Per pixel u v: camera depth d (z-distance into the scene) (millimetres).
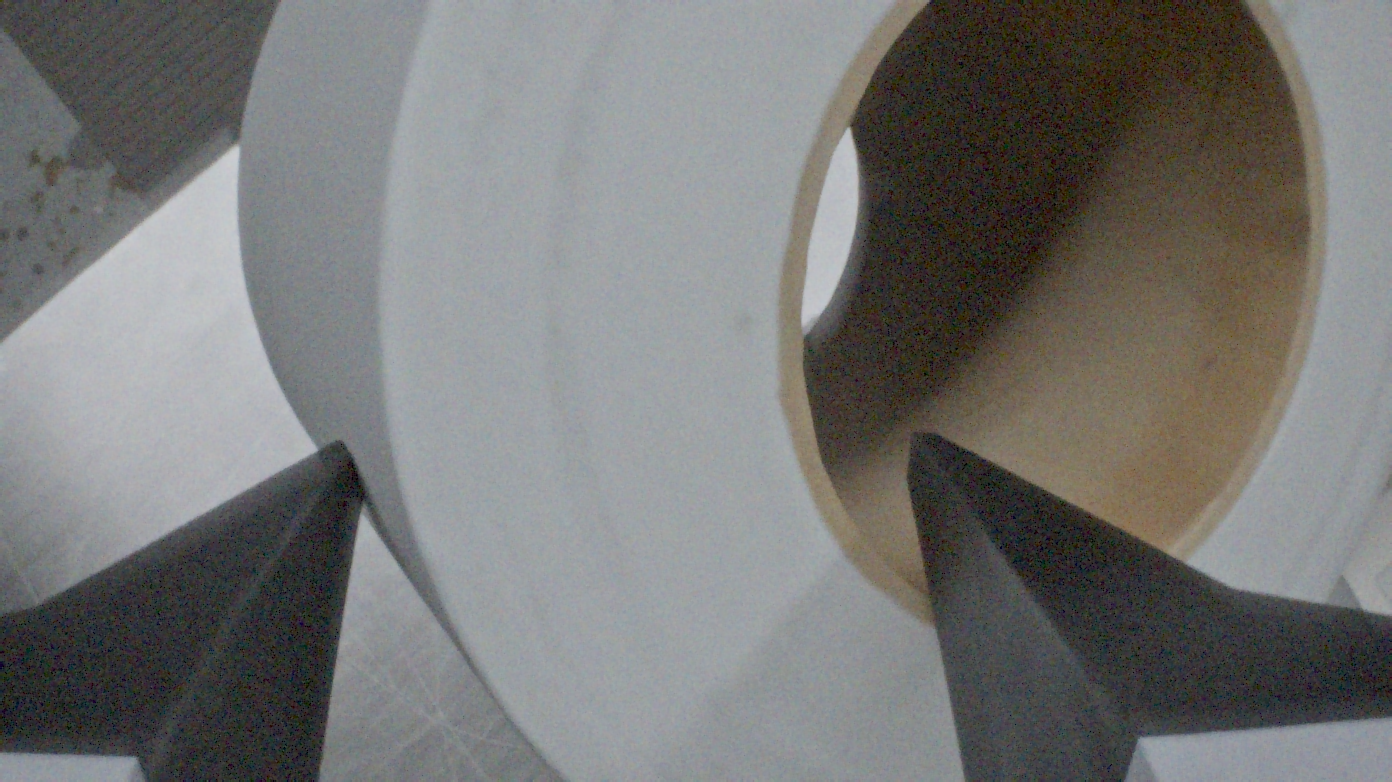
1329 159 142
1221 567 149
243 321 374
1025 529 102
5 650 79
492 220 95
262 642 91
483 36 92
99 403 366
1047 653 85
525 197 96
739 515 112
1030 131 184
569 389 101
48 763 66
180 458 368
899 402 201
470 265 95
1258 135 145
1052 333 184
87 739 71
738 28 101
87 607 86
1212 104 149
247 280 180
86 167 1253
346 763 368
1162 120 159
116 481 365
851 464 189
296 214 130
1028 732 89
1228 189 154
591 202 99
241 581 91
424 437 97
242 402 372
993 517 105
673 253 103
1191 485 151
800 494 114
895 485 179
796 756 123
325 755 367
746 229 105
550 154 96
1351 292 150
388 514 113
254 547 98
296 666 100
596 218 99
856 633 122
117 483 365
